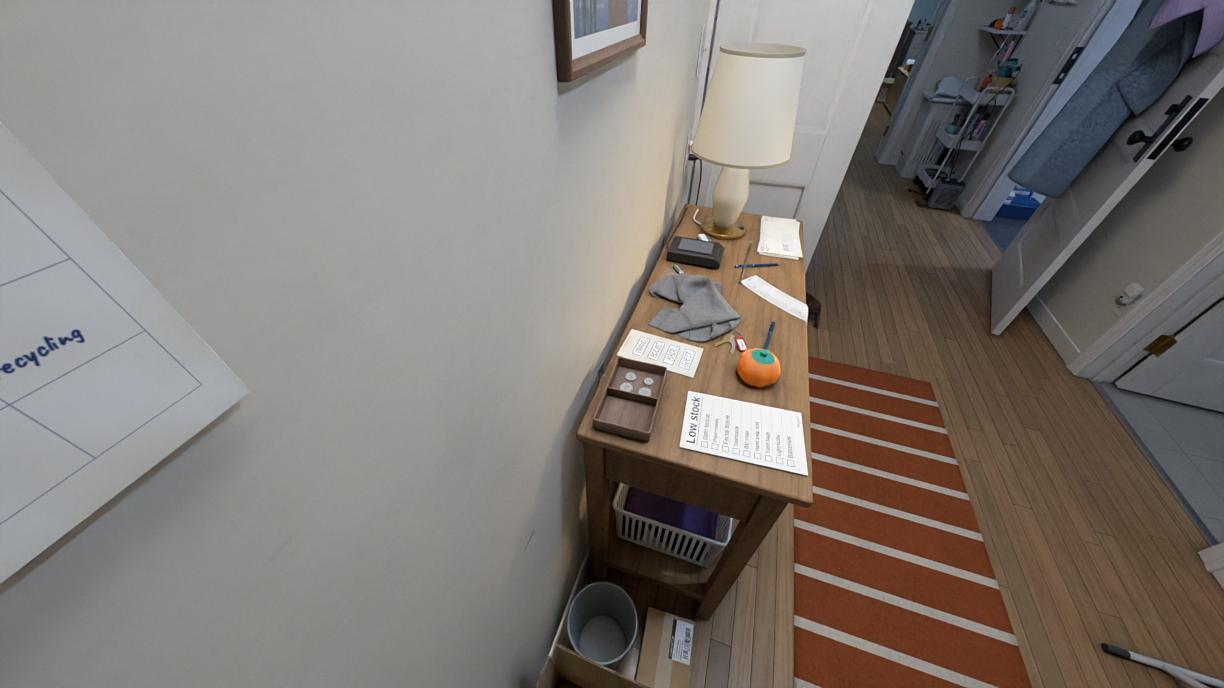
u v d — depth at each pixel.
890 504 1.430
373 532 0.301
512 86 0.340
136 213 0.144
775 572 1.267
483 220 0.344
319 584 0.263
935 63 3.451
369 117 0.222
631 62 0.612
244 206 0.175
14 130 0.117
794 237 1.201
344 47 0.200
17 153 0.114
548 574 0.844
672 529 1.000
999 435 1.656
